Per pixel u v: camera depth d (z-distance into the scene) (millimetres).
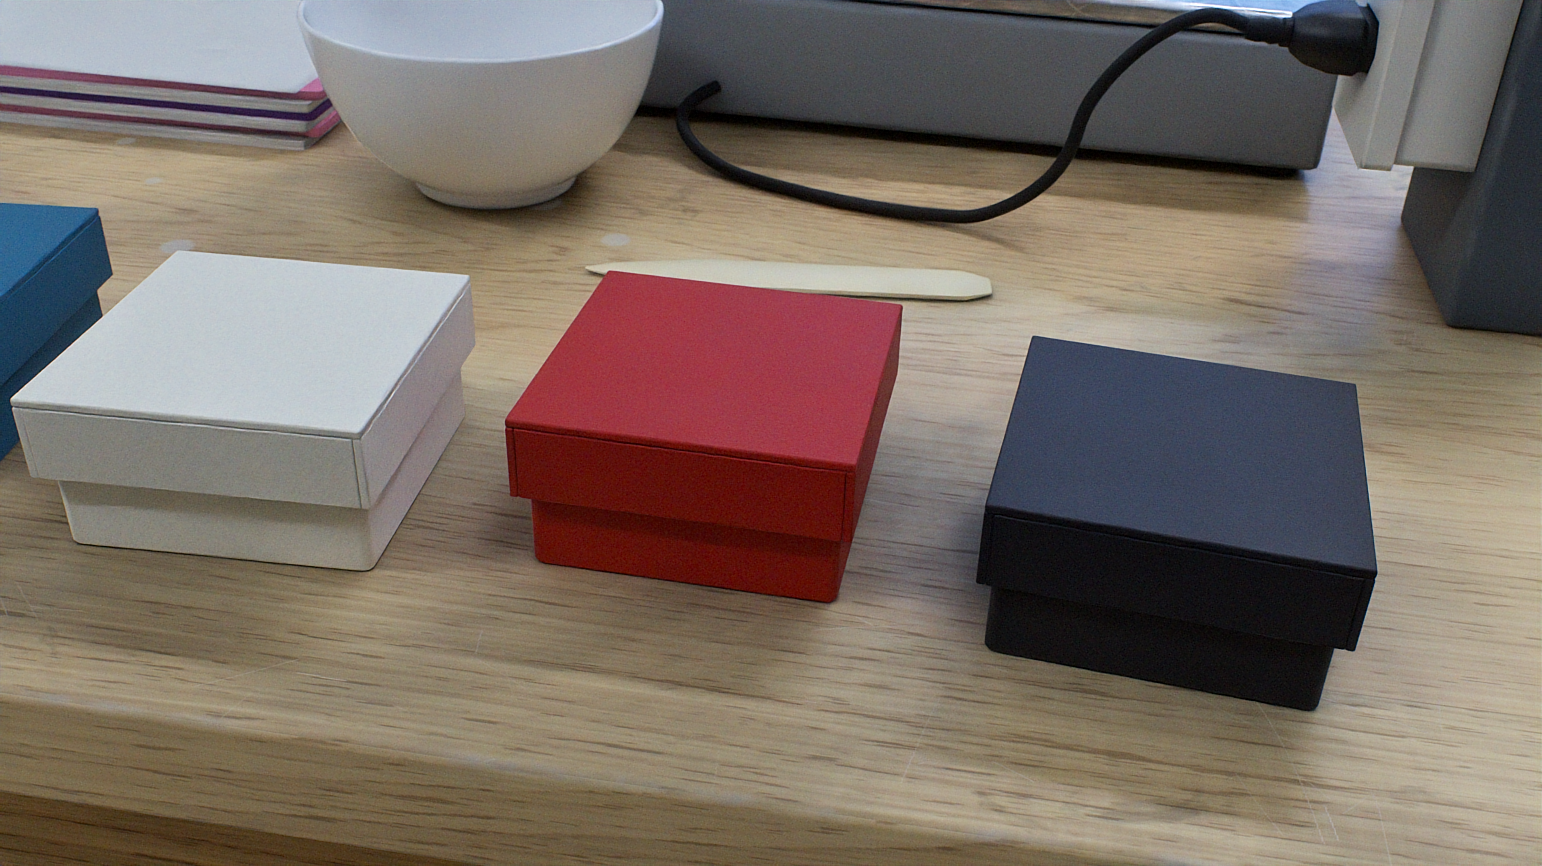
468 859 360
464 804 351
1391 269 596
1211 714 368
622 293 443
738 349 417
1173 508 360
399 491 415
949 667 379
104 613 382
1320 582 347
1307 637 355
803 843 341
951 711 365
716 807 339
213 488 386
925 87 672
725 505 383
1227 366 422
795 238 595
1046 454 378
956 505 441
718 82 684
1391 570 423
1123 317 550
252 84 645
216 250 562
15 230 461
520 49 659
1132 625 369
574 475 386
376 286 440
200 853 409
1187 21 558
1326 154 703
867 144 687
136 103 652
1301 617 353
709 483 380
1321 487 371
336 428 373
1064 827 334
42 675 361
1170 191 655
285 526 395
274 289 435
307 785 356
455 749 346
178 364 396
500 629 383
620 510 389
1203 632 365
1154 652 372
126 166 626
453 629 382
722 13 668
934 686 372
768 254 582
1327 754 358
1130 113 664
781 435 380
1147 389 409
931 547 422
